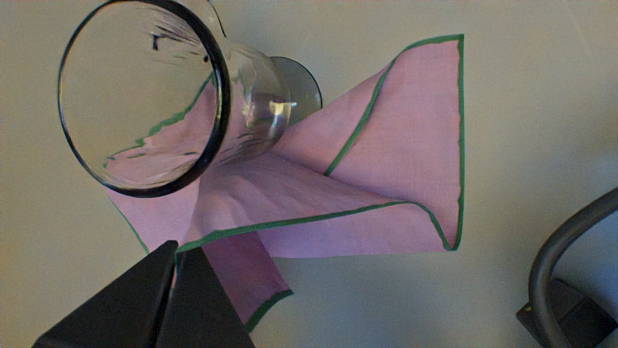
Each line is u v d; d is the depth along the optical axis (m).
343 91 0.293
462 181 0.275
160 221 0.337
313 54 0.296
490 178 0.271
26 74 0.374
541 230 0.265
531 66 0.257
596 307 0.209
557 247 0.120
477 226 0.276
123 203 0.340
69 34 0.356
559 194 0.260
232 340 0.120
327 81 0.295
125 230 0.360
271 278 0.218
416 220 0.264
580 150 0.254
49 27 0.362
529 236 0.267
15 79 0.379
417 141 0.280
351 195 0.231
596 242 0.256
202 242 0.157
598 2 0.243
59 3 0.356
